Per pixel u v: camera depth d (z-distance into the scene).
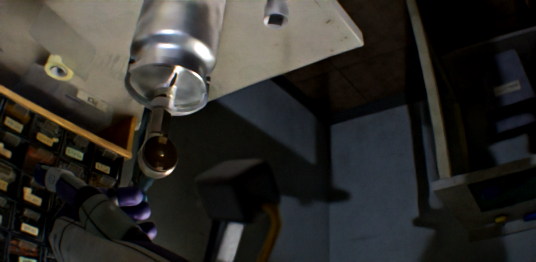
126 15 0.534
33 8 0.503
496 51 1.386
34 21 0.529
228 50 0.608
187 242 1.231
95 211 0.219
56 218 0.230
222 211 0.142
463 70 1.520
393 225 1.822
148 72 0.394
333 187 2.098
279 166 1.773
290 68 0.645
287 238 1.690
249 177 0.135
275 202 0.142
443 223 1.679
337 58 1.835
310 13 0.531
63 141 0.642
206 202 0.147
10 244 0.516
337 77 1.970
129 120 0.796
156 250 0.202
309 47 0.596
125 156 0.752
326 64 1.880
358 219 1.942
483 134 1.716
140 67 0.387
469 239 1.541
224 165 0.151
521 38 1.296
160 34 0.388
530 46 1.328
